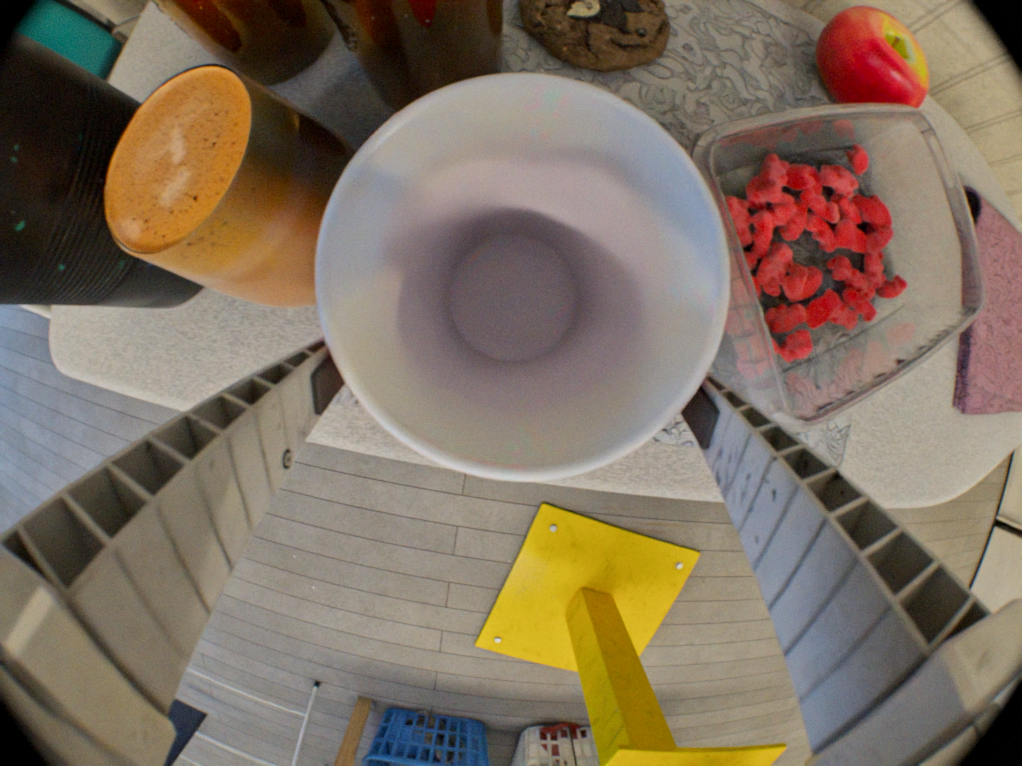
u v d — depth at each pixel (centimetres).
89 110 8.7
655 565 112.4
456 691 117.2
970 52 13.5
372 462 110.0
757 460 7.9
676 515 112.5
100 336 21.6
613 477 22.8
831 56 17.1
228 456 6.4
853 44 15.0
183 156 9.3
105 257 12.4
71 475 109.7
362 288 11.5
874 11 13.2
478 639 113.8
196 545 5.4
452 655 115.7
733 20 20.2
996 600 97.1
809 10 21.7
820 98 20.7
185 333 21.7
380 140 9.7
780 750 44.3
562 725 118.3
